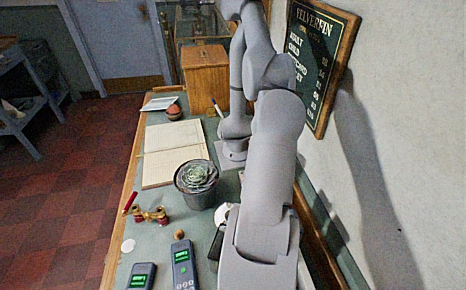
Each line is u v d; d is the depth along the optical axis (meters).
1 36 1.838
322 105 0.420
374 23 0.295
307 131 0.525
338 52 0.354
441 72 0.222
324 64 0.396
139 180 0.685
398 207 0.294
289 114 0.282
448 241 0.236
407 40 0.253
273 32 0.661
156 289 0.467
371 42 0.304
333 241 0.470
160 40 2.520
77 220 1.544
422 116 0.247
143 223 0.578
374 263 0.354
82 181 1.800
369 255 0.363
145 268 0.478
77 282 1.259
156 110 0.979
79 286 1.244
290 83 0.316
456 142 0.217
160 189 0.660
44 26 2.229
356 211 0.382
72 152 2.052
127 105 2.666
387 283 0.331
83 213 1.585
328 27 0.371
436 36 0.223
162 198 0.636
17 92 2.181
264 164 0.265
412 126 0.260
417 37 0.241
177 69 2.775
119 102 2.716
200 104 0.926
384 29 0.281
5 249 1.393
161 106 0.950
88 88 2.700
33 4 2.106
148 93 1.094
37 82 2.085
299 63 0.490
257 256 0.241
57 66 2.427
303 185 0.586
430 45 0.229
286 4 0.551
